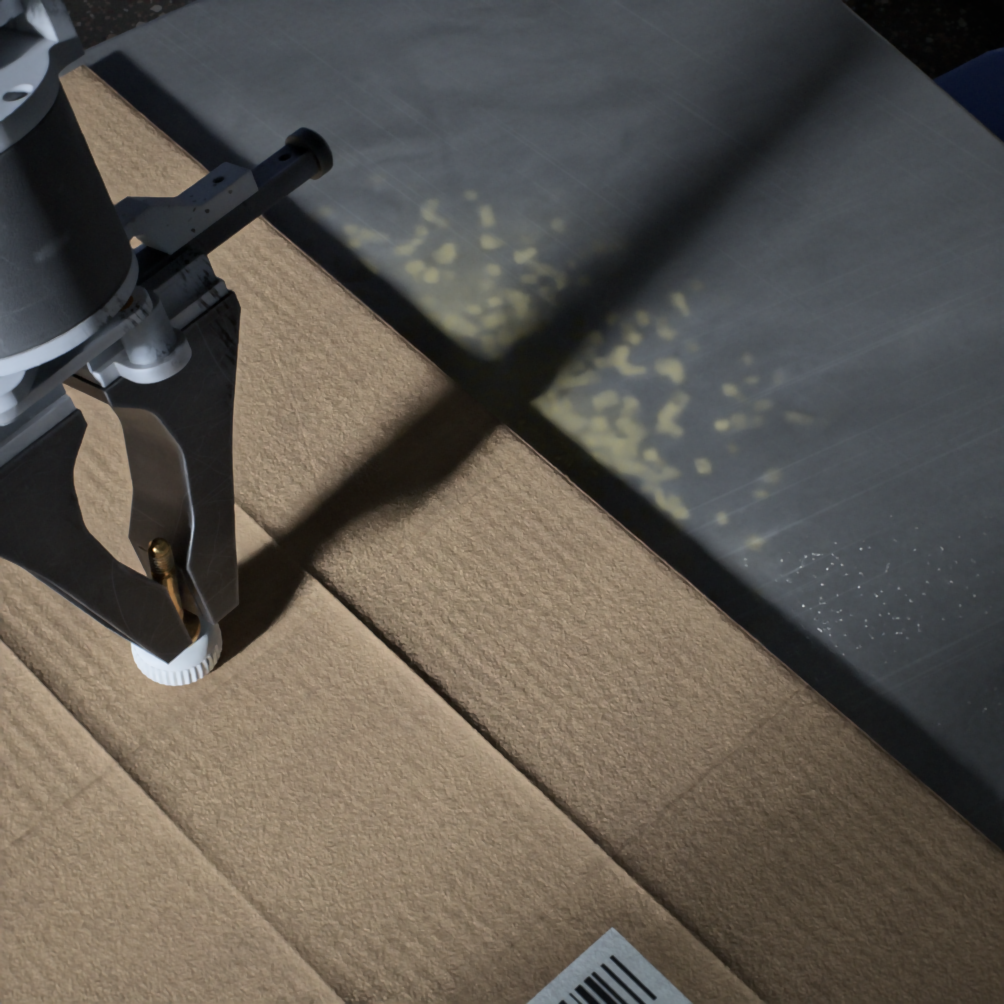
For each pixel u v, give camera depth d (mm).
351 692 558
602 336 636
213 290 508
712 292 647
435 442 606
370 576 579
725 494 604
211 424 519
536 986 514
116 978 511
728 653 569
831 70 704
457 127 683
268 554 582
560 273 649
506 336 634
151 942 517
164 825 535
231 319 513
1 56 456
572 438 613
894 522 601
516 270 649
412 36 707
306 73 695
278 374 618
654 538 595
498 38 707
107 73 692
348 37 705
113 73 692
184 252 507
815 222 665
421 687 560
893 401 625
